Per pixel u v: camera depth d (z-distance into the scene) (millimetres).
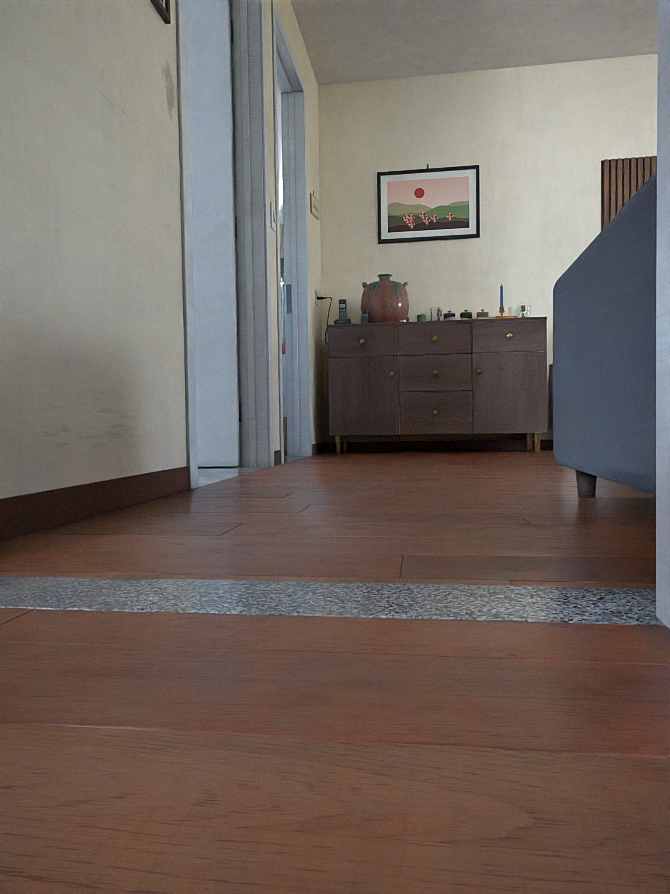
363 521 1217
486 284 4196
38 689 454
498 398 3821
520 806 307
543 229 4134
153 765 349
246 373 2855
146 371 1625
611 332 1086
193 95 2795
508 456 3478
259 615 623
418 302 4261
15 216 1115
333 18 3603
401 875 261
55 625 603
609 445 1105
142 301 1607
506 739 372
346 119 4286
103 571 825
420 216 4228
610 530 1075
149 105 1663
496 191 4167
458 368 3848
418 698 429
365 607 639
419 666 485
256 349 2845
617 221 1048
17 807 313
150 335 1651
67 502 1253
